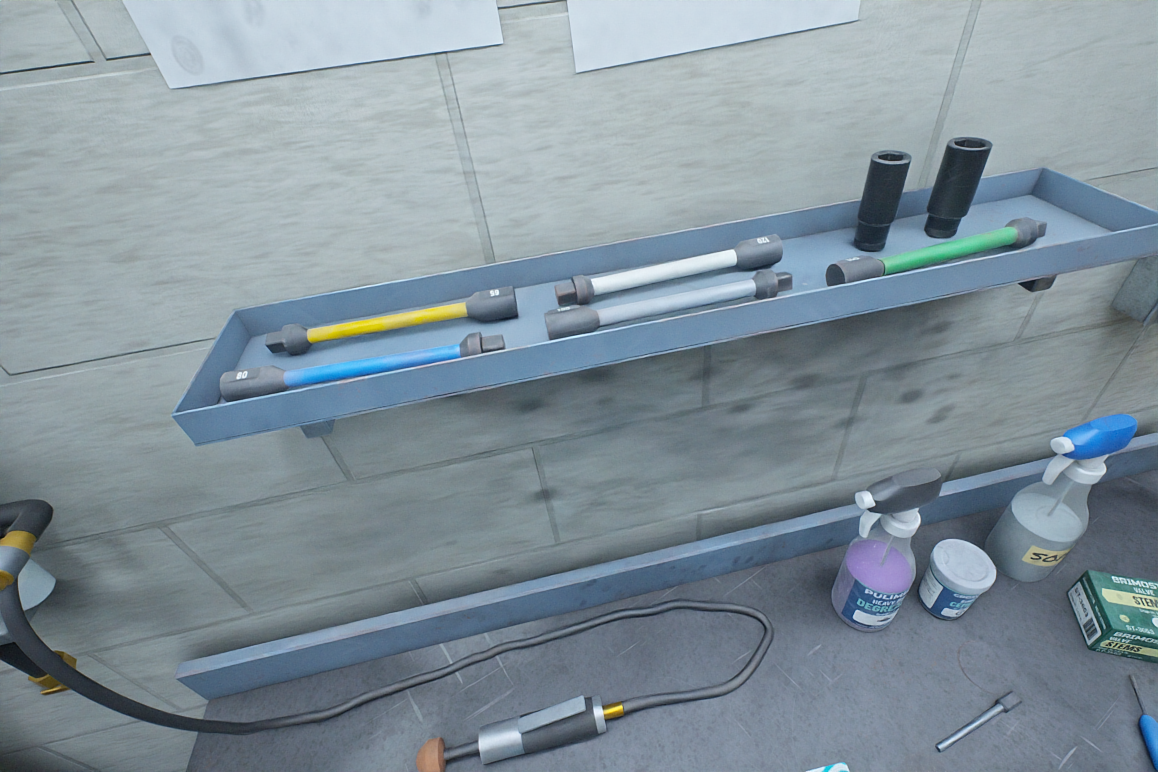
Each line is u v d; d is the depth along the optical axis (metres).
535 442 0.614
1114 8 0.439
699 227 0.485
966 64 0.443
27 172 0.360
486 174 0.421
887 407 0.704
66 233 0.387
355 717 0.708
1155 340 0.731
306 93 0.364
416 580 0.732
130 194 0.380
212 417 0.355
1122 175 0.546
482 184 0.425
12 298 0.407
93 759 0.854
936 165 0.496
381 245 0.439
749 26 0.392
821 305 0.401
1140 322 0.700
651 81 0.403
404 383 0.369
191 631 0.702
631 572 0.754
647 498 0.722
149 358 0.459
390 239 0.437
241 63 0.346
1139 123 0.512
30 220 0.378
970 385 0.711
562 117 0.406
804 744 0.642
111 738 0.826
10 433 0.476
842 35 0.410
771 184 0.474
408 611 0.729
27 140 0.350
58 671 0.455
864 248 0.478
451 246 0.451
